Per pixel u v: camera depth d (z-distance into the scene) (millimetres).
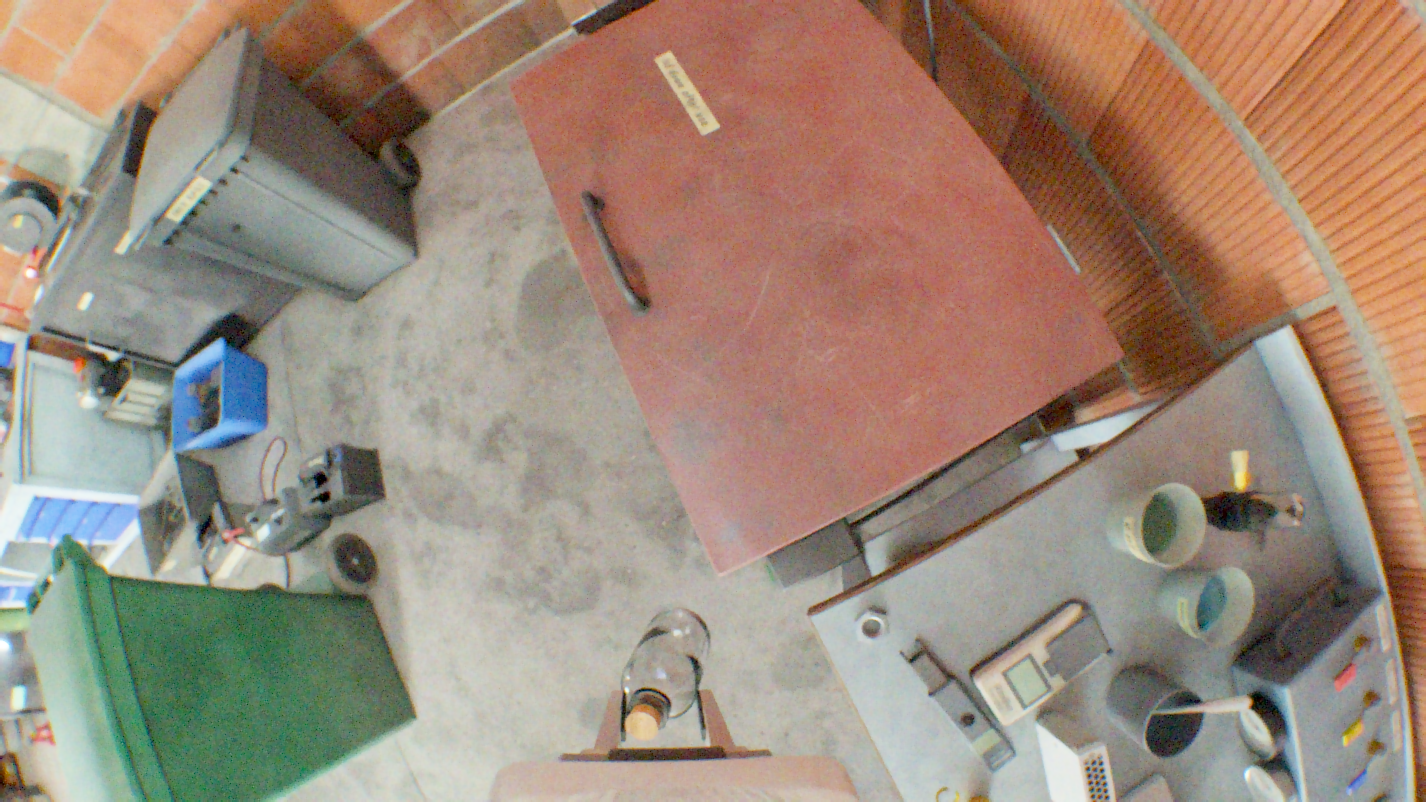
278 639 1097
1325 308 378
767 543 513
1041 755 448
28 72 604
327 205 1283
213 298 1530
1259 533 434
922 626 495
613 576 1444
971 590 493
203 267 1392
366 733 1207
